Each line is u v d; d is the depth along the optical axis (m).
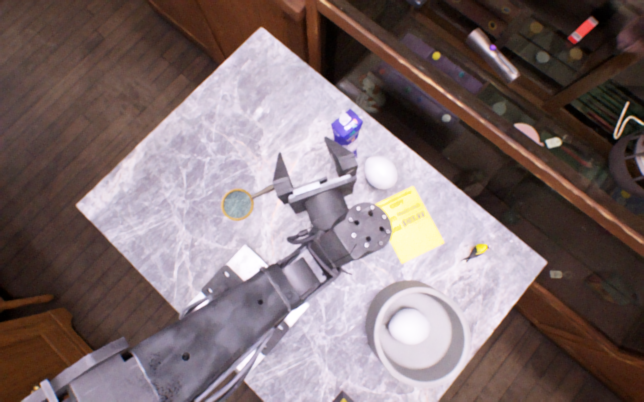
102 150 1.573
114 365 0.211
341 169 0.421
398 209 0.621
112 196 0.640
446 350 0.556
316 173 0.638
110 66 1.651
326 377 0.573
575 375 1.349
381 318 0.520
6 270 1.481
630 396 1.191
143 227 0.627
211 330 0.261
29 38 1.691
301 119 0.659
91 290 1.456
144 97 1.617
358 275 0.602
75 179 1.550
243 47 0.691
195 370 0.233
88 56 1.664
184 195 0.637
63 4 1.722
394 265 0.604
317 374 0.574
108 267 1.473
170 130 0.661
